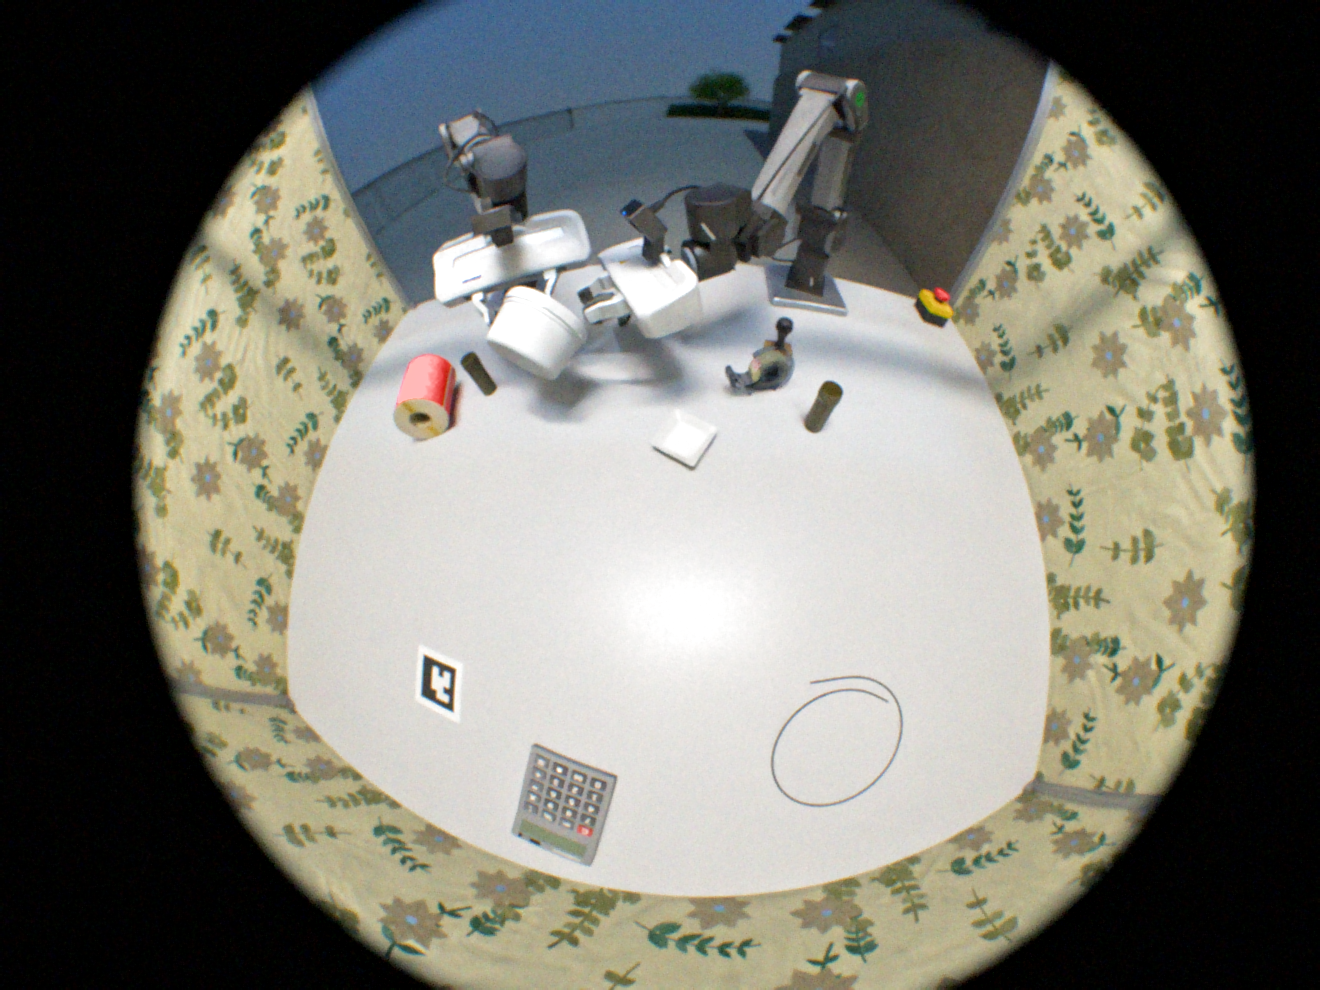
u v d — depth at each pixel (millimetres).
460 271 259
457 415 448
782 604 345
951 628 323
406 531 368
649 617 339
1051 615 305
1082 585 248
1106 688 130
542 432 431
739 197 256
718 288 568
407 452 422
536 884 157
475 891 100
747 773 267
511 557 361
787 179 271
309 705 211
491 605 336
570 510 386
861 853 199
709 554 368
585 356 489
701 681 312
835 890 161
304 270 215
